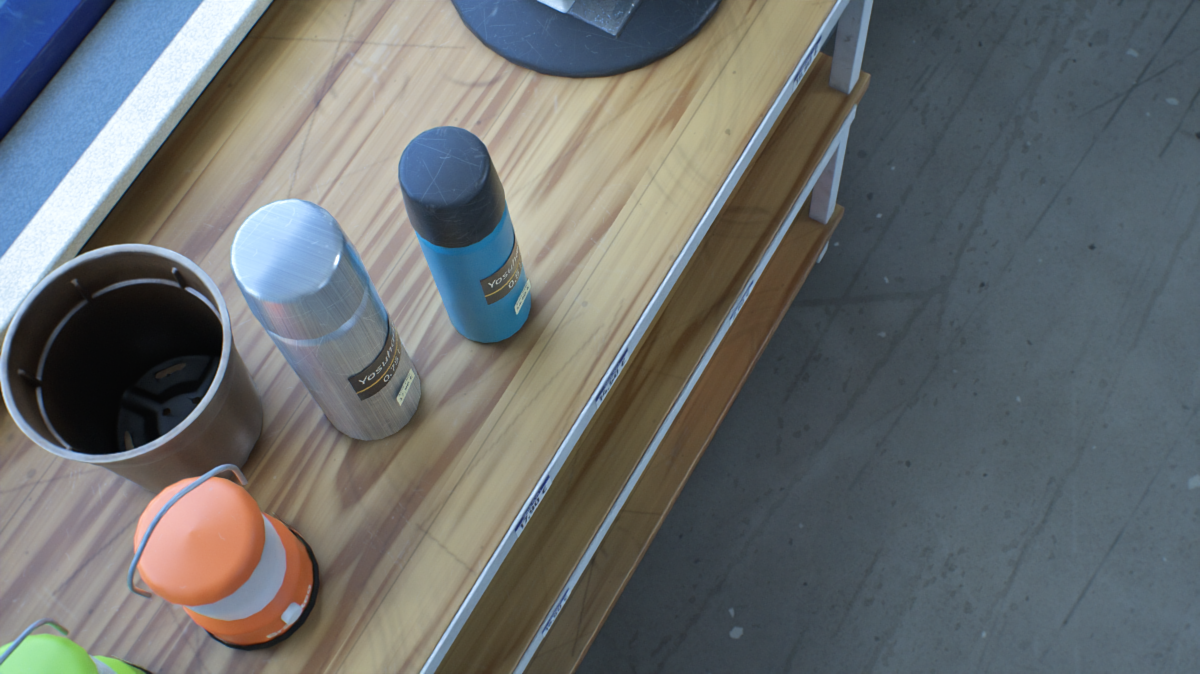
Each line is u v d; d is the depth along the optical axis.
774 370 1.973
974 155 2.073
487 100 1.278
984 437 1.919
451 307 1.139
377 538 1.137
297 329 0.952
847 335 1.984
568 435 1.160
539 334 1.192
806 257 1.901
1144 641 1.808
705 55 1.280
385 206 1.245
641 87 1.272
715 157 1.242
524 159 1.253
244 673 1.105
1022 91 2.106
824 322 1.994
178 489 0.995
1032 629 1.823
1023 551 1.860
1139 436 1.905
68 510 1.162
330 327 0.961
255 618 1.056
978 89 2.112
